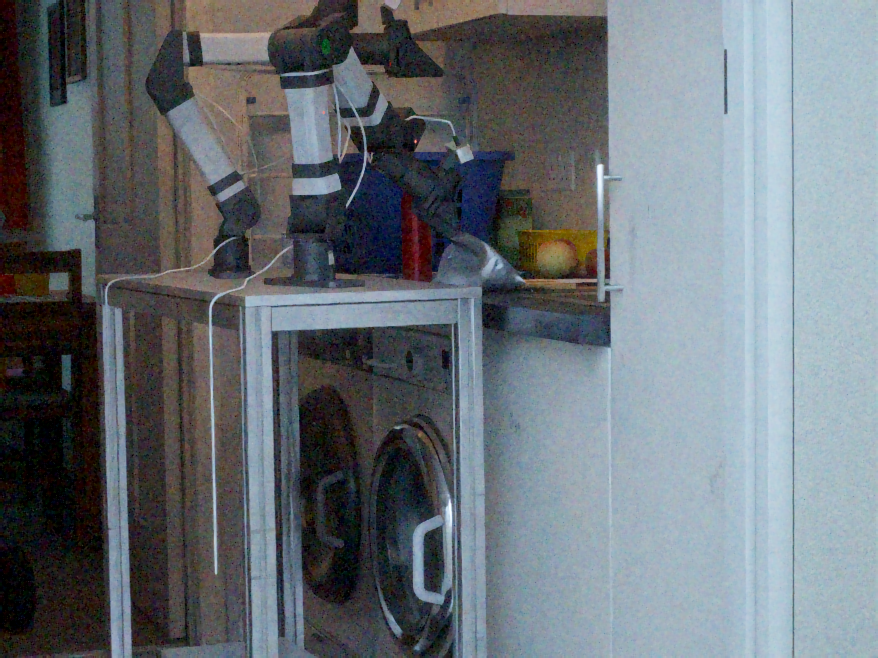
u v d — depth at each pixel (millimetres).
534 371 3089
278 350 3854
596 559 2892
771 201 2097
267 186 4795
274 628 2994
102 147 5571
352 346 4087
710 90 2505
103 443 3738
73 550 6152
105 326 3714
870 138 1958
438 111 4925
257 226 4793
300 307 2984
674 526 2647
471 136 4816
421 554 3481
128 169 5200
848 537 2025
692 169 2560
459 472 3108
